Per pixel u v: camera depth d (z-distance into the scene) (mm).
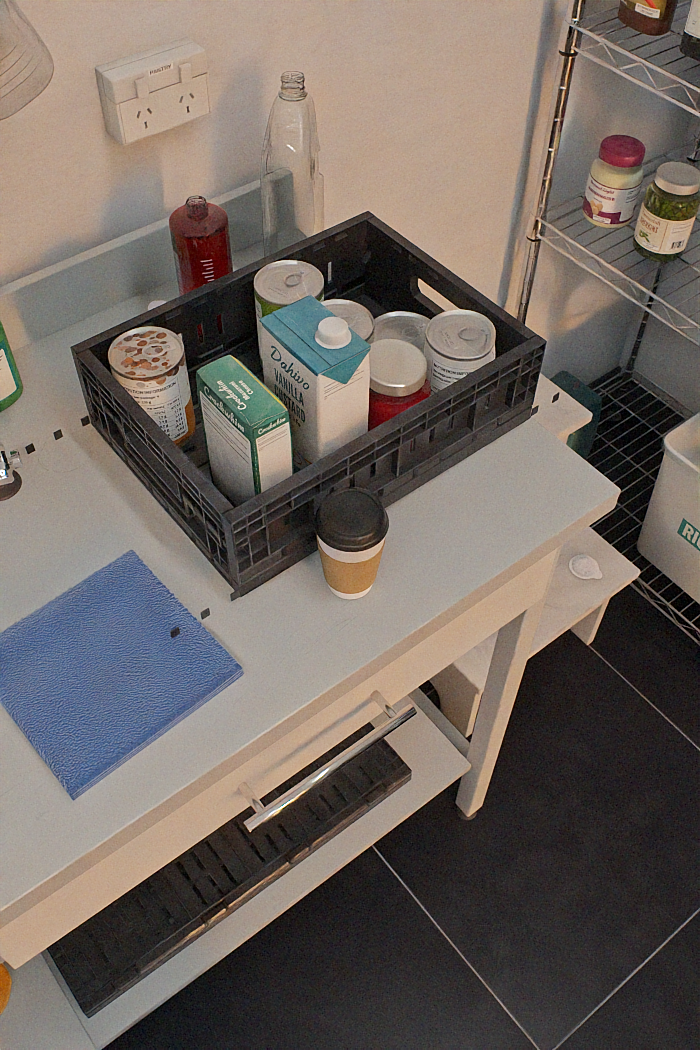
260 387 840
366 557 857
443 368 974
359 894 1631
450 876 1651
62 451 1038
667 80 1681
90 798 798
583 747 1803
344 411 879
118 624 892
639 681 1891
